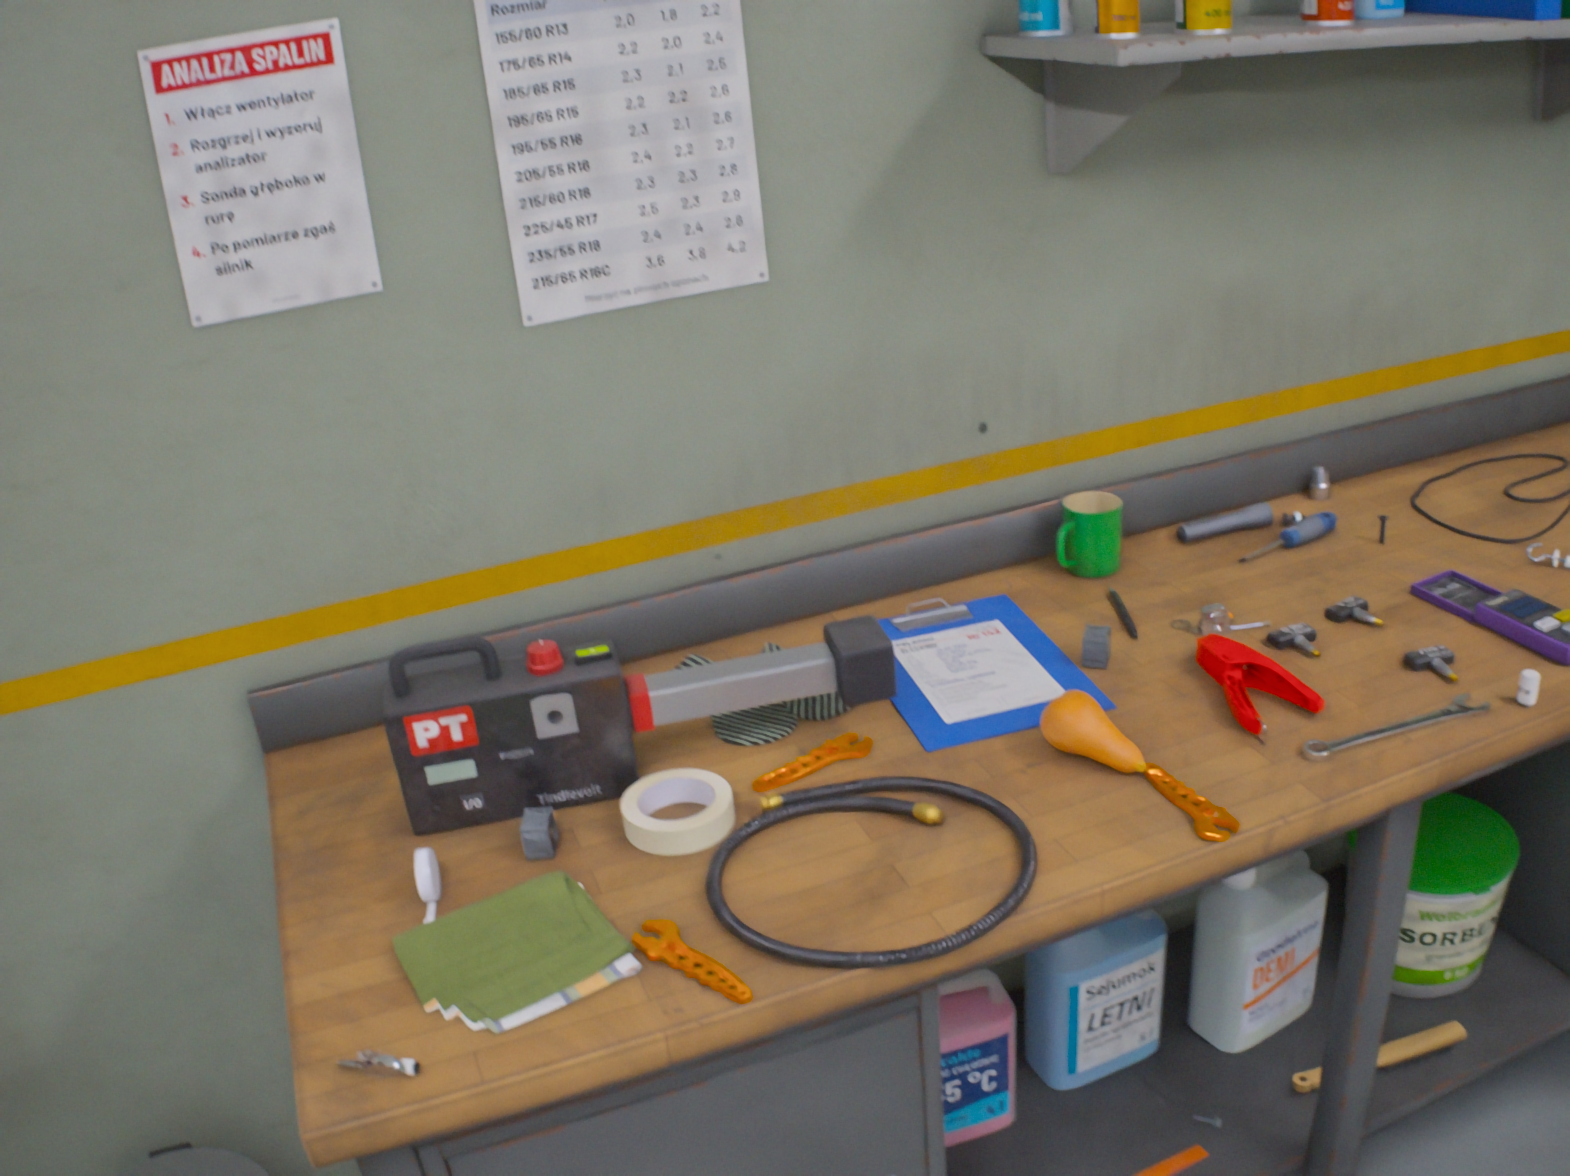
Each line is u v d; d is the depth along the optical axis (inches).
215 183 54.98
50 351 54.97
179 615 61.11
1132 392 75.28
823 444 69.75
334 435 60.84
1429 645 63.26
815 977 47.07
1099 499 74.07
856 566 71.93
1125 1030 74.96
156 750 62.94
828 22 61.90
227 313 57.10
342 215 57.39
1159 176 70.98
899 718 62.19
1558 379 86.75
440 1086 43.52
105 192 53.55
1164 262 73.01
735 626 70.67
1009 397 72.61
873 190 65.74
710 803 56.93
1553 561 69.81
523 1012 46.34
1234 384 77.62
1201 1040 77.61
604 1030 45.49
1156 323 74.23
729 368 66.49
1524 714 56.99
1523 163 79.79
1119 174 70.11
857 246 66.51
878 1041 51.23
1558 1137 77.13
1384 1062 72.37
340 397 60.33
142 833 64.11
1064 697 57.42
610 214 61.59
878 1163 53.87
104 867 63.99
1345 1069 63.76
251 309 57.42
